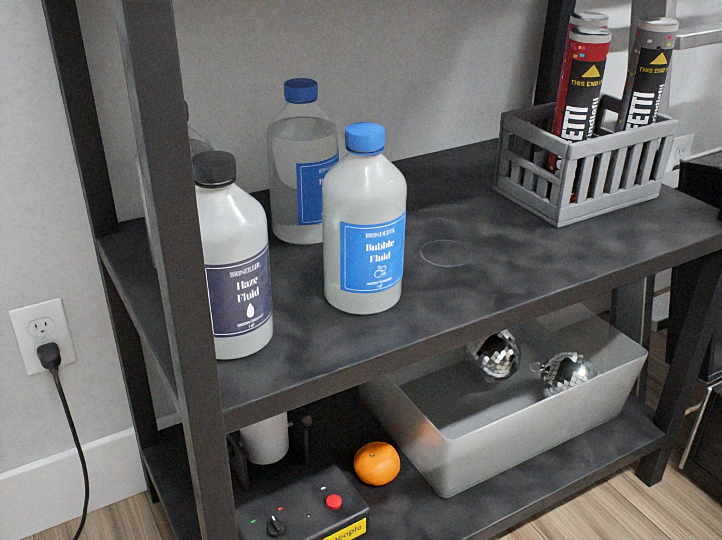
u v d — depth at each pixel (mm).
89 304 1008
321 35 993
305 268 856
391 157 1158
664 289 1768
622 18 1274
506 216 977
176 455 1111
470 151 1175
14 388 1011
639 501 1205
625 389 1254
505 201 1017
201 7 892
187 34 899
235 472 1002
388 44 1055
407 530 996
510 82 1211
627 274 875
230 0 906
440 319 769
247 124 1000
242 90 972
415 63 1095
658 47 908
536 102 1230
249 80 971
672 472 1260
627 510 1188
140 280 829
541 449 1130
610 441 1146
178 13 882
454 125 1193
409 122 1143
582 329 1621
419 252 891
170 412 1176
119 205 961
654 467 1205
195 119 958
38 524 1129
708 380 1150
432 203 1009
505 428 1169
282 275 842
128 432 1138
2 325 957
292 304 790
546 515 1178
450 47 1114
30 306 960
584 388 1144
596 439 1150
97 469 1137
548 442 1143
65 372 1040
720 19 1413
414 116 1142
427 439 1146
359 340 736
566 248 904
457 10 1088
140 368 1046
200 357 599
